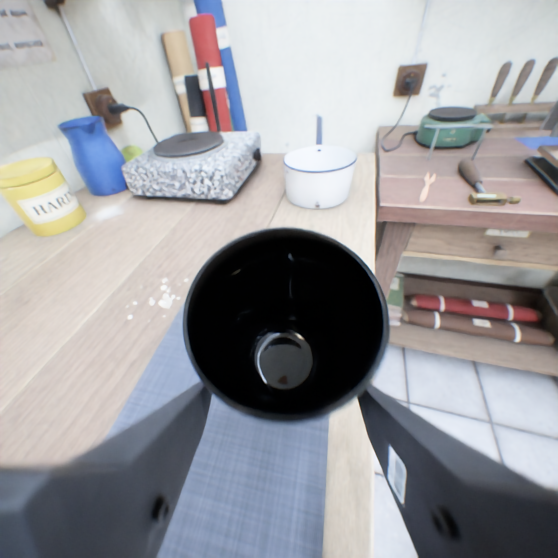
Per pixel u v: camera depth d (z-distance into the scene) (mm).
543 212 515
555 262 616
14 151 536
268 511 189
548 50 766
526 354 986
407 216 596
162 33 842
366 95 960
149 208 556
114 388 271
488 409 1033
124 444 72
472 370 1147
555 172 596
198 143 557
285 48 937
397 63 878
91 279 404
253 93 1062
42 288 400
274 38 928
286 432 224
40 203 473
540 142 749
